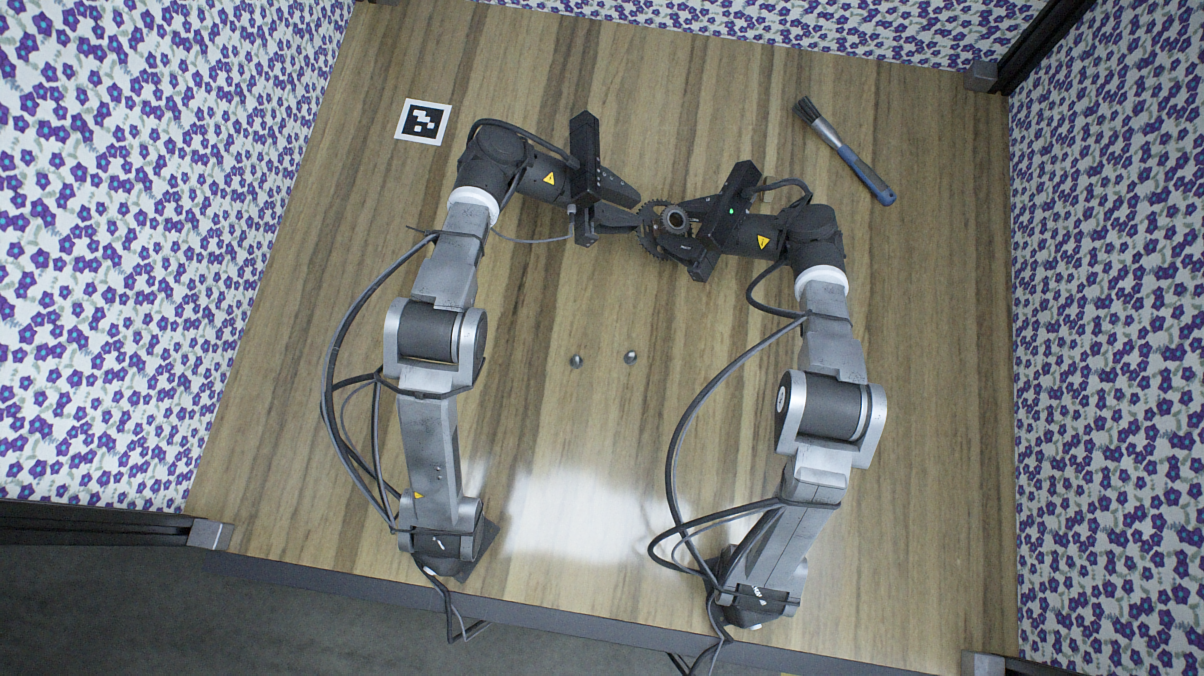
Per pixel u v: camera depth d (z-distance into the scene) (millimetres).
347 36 1199
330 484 970
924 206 1119
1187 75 785
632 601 930
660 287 1068
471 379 672
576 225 868
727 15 1164
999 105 1180
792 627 924
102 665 1579
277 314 1044
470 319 664
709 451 993
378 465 734
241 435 988
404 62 1185
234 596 1628
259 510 957
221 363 991
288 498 963
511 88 1173
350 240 1083
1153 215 803
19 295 647
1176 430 721
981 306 1068
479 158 778
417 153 1132
